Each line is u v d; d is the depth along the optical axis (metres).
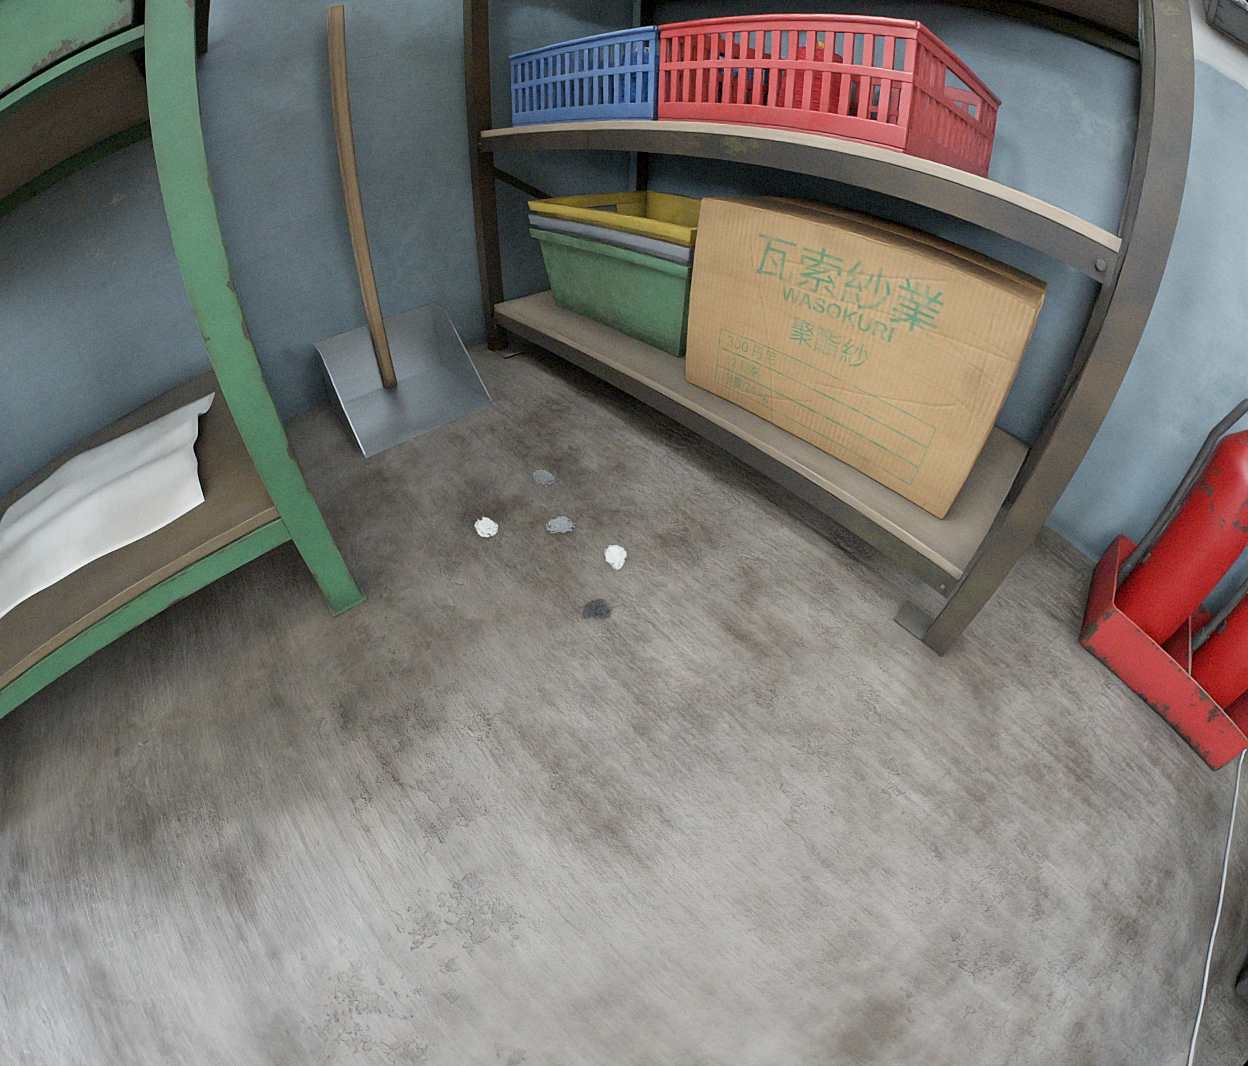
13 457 0.483
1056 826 0.345
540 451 0.807
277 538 0.458
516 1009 0.278
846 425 0.568
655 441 0.830
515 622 0.568
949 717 0.465
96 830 0.306
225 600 0.571
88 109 0.193
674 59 0.447
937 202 0.313
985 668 0.506
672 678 0.518
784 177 0.798
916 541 0.502
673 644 0.549
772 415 0.649
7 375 0.414
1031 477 0.357
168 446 0.517
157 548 0.395
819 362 0.553
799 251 0.495
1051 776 0.389
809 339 0.547
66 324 0.475
